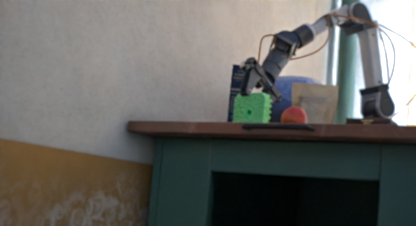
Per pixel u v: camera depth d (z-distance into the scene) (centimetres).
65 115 142.4
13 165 129.0
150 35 170.2
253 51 223.6
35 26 134.4
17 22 130.1
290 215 235.2
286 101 196.2
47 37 137.4
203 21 193.9
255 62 168.5
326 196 235.3
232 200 195.9
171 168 160.7
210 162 155.5
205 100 195.3
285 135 139.5
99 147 152.5
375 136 129.3
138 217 165.6
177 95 181.7
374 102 186.6
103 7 153.4
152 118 171.2
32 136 133.8
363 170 136.4
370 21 185.5
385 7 290.8
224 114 205.7
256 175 210.3
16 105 130.0
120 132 159.4
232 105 180.1
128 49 162.0
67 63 142.8
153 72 171.5
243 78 167.7
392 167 133.5
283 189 229.5
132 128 160.1
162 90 175.2
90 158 149.3
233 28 210.7
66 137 142.7
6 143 127.4
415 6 283.7
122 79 159.9
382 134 128.7
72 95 144.3
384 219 132.5
